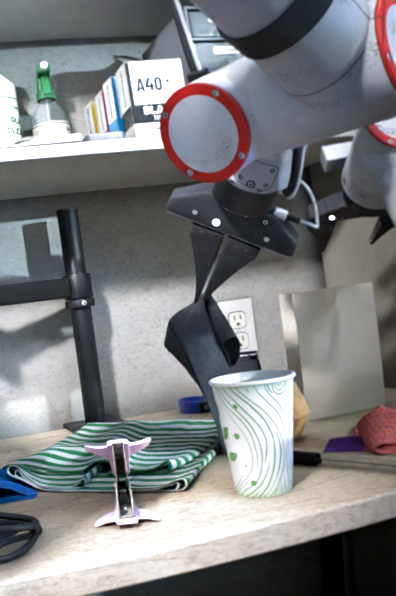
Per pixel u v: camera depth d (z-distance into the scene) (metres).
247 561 1.169
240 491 0.588
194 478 0.671
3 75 1.103
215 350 0.747
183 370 1.151
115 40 1.136
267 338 1.179
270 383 0.555
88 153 0.856
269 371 0.618
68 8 1.001
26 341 1.105
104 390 1.126
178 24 0.502
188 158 0.505
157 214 1.145
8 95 1.009
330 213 0.782
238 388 0.565
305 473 0.622
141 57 1.144
